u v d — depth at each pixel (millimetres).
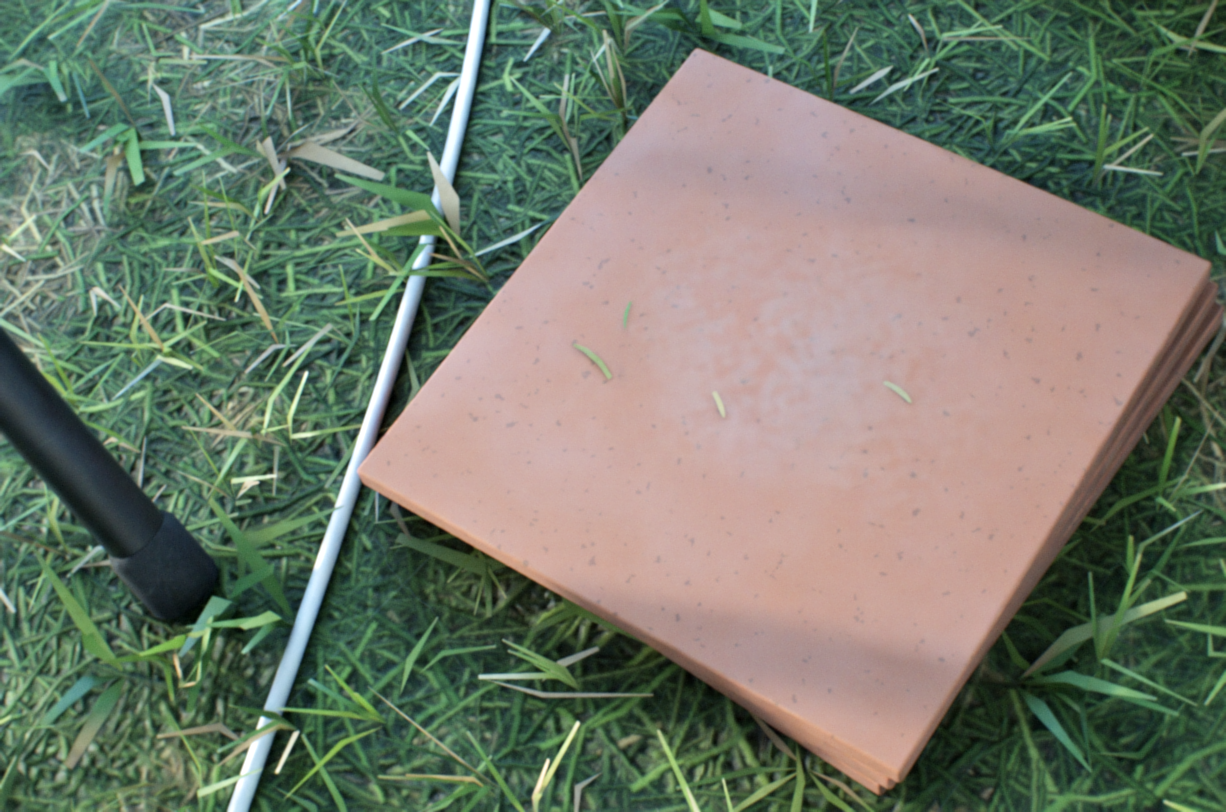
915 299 625
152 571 619
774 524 590
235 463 666
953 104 699
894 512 586
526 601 620
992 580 569
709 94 684
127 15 793
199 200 732
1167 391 614
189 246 721
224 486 662
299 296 700
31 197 747
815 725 554
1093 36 706
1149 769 558
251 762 599
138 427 680
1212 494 601
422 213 689
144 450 672
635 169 671
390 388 667
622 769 585
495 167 717
